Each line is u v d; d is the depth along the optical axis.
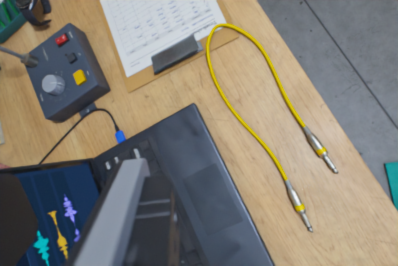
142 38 0.449
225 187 0.371
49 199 0.338
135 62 0.448
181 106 0.422
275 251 0.363
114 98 0.458
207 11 0.421
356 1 1.073
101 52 0.475
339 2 1.091
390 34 1.028
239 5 0.412
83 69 0.430
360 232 0.337
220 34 0.412
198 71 0.420
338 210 0.346
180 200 0.387
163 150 0.403
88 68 0.428
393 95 1.004
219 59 0.412
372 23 1.049
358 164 0.345
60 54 0.447
